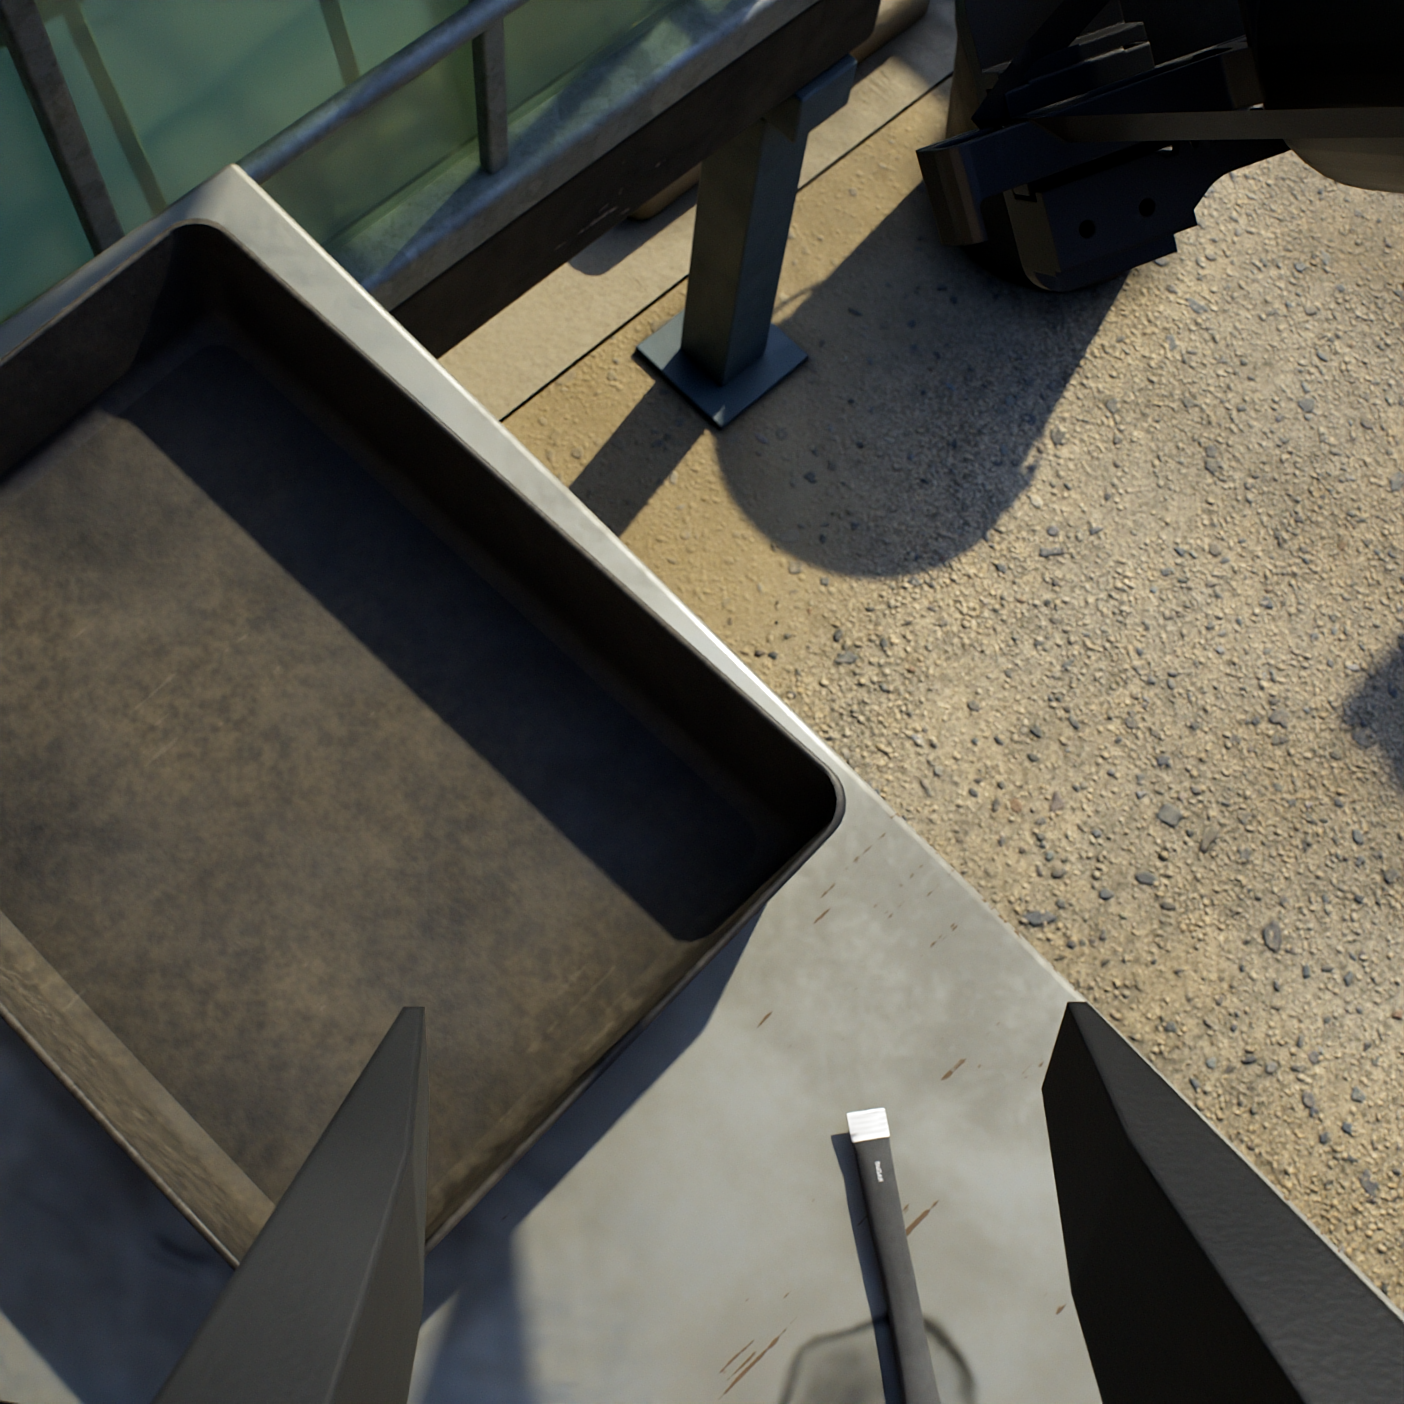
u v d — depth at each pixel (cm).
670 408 163.1
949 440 163.5
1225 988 146.1
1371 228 175.4
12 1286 49.0
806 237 170.9
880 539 159.4
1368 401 167.8
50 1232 49.6
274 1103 51.0
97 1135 50.7
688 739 55.4
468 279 106.3
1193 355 168.5
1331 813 152.2
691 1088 52.2
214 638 56.1
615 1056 47.5
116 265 61.4
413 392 60.2
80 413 58.2
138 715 55.0
